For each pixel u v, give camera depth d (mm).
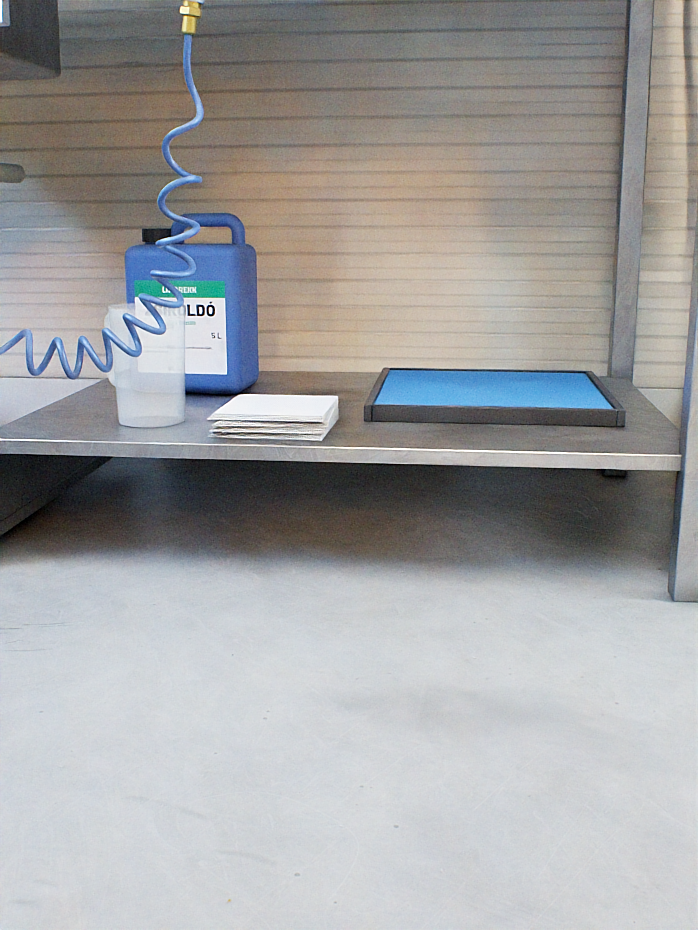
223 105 1876
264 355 1981
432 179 1866
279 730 917
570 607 1206
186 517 1572
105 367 1135
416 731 915
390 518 1566
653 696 980
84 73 1890
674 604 1214
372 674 1031
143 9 1852
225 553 1403
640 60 1649
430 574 1320
